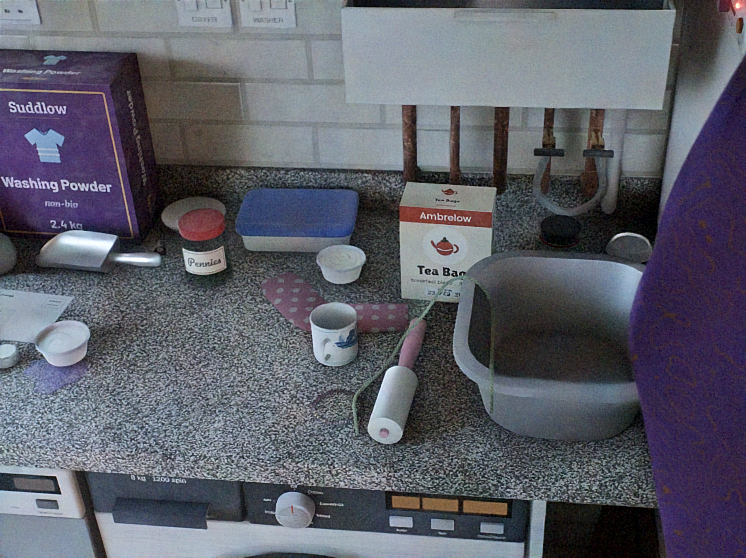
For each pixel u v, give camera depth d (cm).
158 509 140.0
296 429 132.4
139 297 157.3
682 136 150.0
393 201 174.0
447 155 169.2
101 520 146.3
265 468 128.5
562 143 165.5
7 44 167.3
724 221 63.8
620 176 167.7
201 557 148.4
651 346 70.7
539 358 141.5
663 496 76.5
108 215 166.8
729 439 70.3
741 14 104.9
